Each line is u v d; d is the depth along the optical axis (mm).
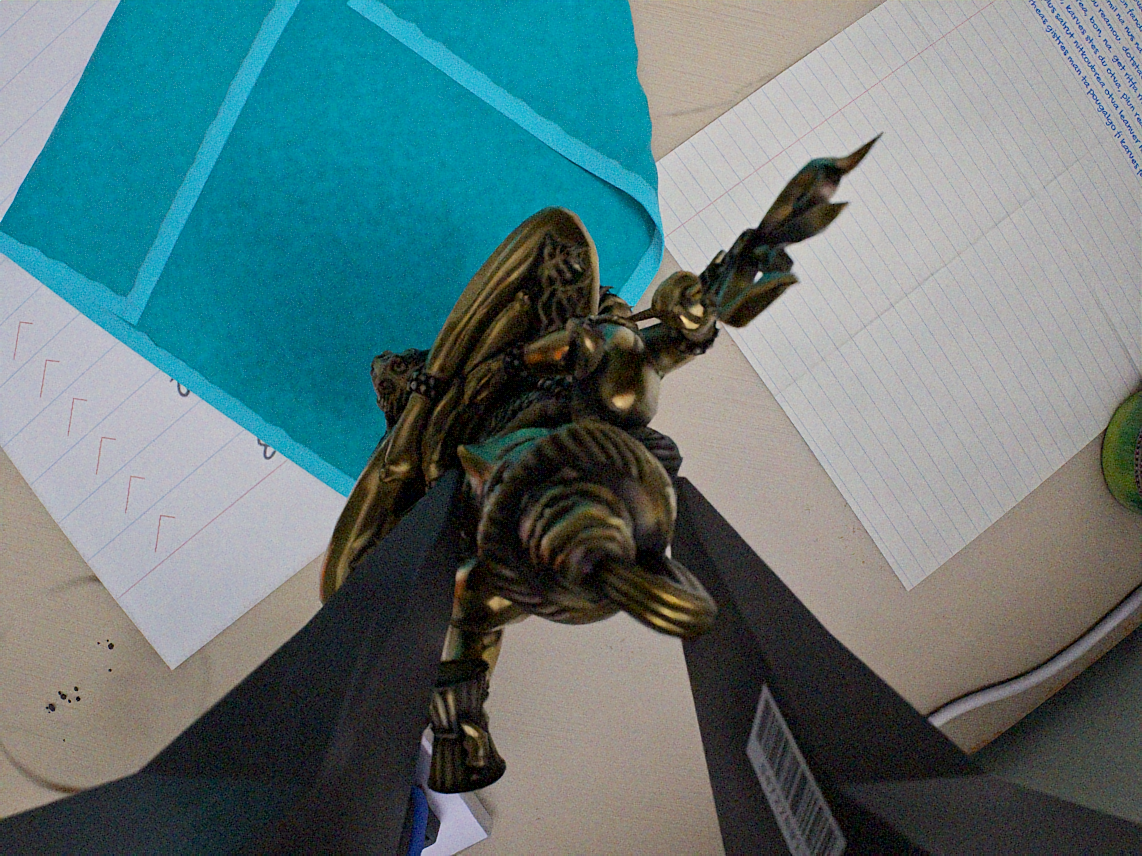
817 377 276
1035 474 283
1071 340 278
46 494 270
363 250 266
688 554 98
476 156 264
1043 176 272
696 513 99
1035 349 278
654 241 266
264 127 261
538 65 259
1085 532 286
